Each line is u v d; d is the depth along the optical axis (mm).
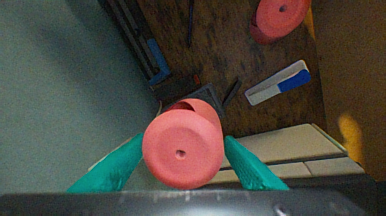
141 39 343
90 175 61
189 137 103
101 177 61
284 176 229
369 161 986
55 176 200
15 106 185
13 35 203
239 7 280
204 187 283
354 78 815
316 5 733
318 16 749
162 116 104
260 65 313
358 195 184
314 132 288
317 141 263
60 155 211
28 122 191
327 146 244
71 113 240
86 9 328
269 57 301
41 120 203
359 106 865
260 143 333
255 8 273
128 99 364
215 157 101
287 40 279
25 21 220
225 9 288
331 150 233
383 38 711
